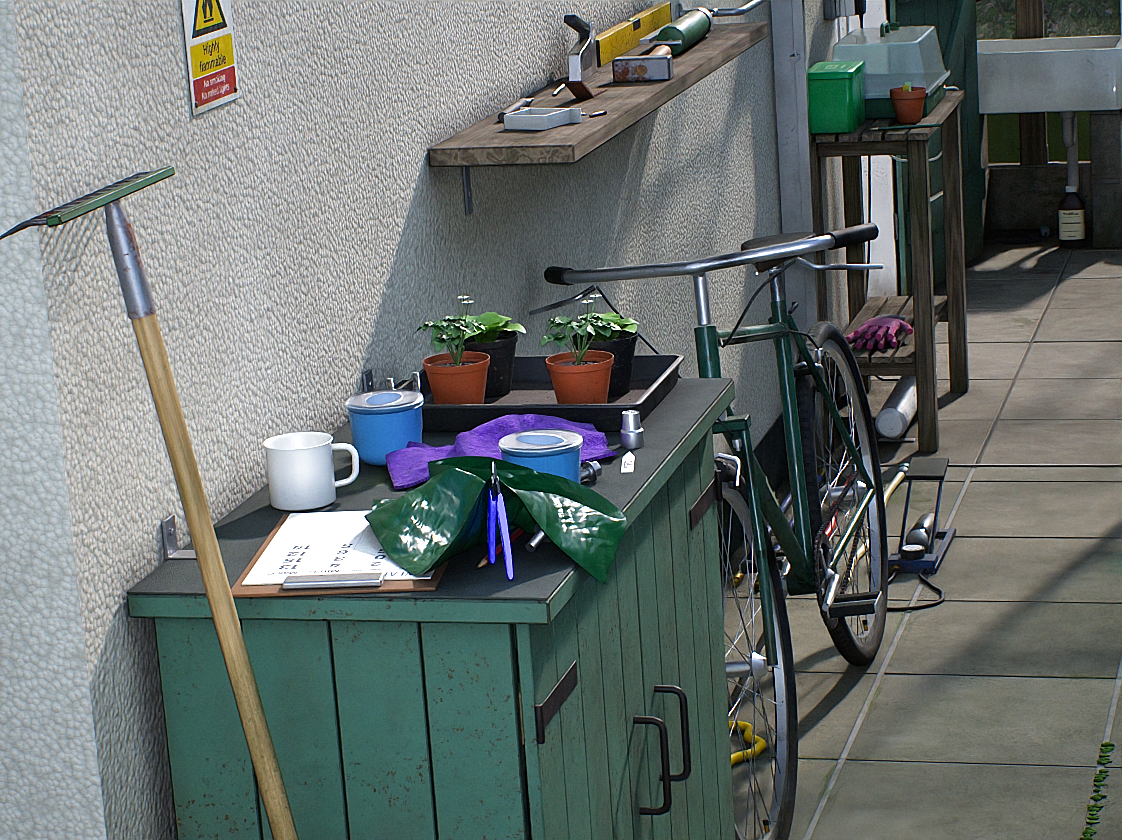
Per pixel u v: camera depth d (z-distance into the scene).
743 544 6.389
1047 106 9.351
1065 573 6.024
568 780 3.217
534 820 3.119
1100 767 4.943
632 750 3.509
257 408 3.551
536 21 4.792
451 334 3.926
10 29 2.903
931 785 4.909
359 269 3.922
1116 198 9.389
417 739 3.128
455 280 4.349
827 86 6.891
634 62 4.793
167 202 3.280
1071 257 9.331
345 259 3.867
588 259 5.121
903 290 8.689
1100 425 7.201
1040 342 8.170
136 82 3.196
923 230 6.925
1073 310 8.537
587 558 3.143
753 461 4.581
